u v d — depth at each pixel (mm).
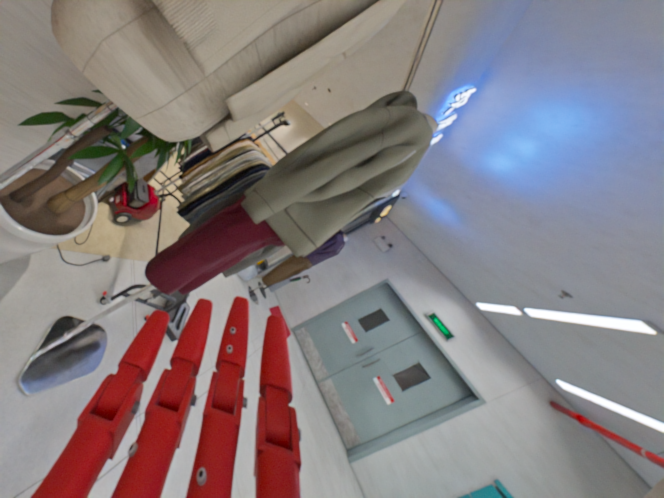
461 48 1236
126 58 285
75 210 970
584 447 2403
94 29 262
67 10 258
